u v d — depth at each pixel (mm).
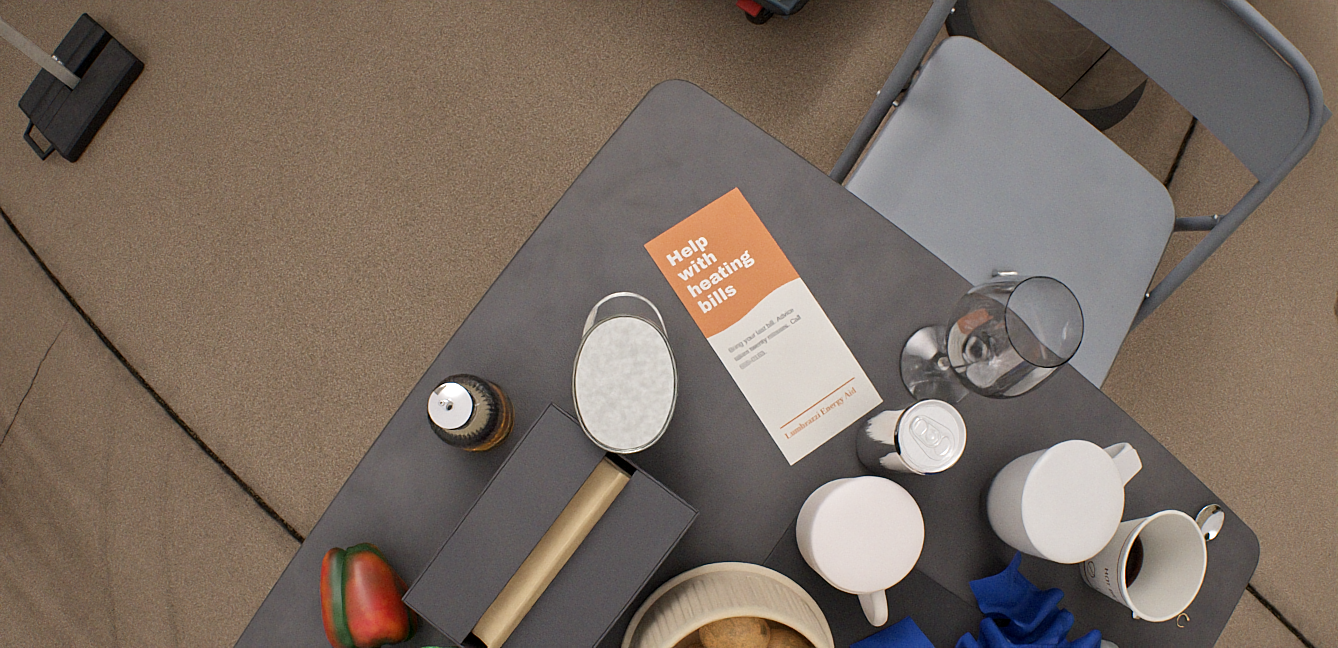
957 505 708
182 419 1435
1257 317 1445
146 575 1391
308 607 699
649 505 583
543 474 586
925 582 695
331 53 1534
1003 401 720
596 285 737
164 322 1460
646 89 1513
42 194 1505
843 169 1157
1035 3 1240
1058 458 575
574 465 587
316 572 703
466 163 1496
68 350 1455
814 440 716
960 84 1051
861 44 1525
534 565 594
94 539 1400
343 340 1452
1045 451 597
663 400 571
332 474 1419
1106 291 1010
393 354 1448
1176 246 1467
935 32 957
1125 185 1031
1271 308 1448
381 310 1459
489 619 589
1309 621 1349
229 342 1454
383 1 1548
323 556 705
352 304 1461
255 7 1555
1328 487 1390
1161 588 632
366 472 716
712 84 1513
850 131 1499
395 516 710
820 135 1498
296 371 1445
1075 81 1344
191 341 1455
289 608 698
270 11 1552
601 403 570
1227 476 1400
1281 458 1402
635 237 743
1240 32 743
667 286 737
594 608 573
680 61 1521
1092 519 566
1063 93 1398
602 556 578
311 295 1464
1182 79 826
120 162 1511
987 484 681
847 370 724
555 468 587
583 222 745
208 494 1414
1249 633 1352
